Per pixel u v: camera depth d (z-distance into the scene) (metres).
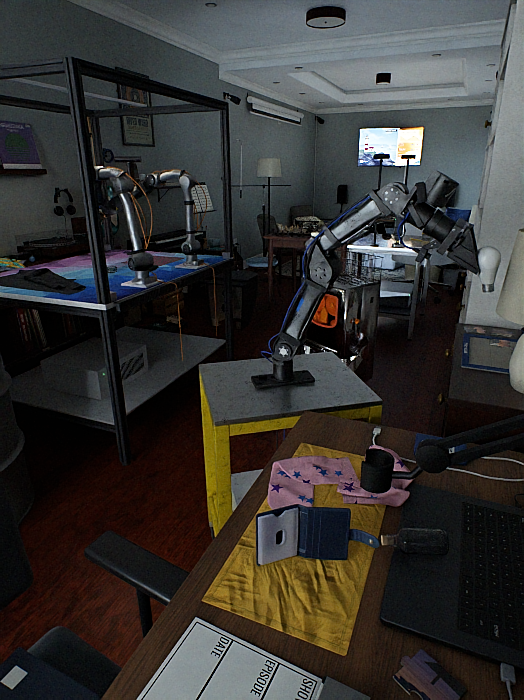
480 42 4.368
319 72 6.385
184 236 4.594
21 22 3.083
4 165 3.059
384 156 3.445
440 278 6.077
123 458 2.214
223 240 6.096
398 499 0.856
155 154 4.560
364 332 2.825
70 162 3.616
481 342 1.492
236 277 4.146
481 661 0.585
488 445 0.530
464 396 1.144
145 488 2.058
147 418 2.644
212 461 1.638
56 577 1.607
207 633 0.618
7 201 3.170
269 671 0.571
